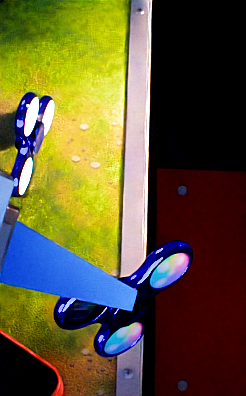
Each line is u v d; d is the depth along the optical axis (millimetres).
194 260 1457
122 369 483
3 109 557
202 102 1612
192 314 1414
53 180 536
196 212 1497
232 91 1626
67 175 538
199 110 1604
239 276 1447
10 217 269
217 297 1429
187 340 1394
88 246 517
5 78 568
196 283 1439
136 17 593
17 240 281
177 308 1418
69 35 586
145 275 368
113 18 594
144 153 546
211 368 1374
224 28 1692
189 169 1534
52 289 304
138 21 592
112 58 578
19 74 570
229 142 1576
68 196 531
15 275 283
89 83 569
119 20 593
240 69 1649
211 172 1533
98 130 553
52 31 587
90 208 528
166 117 1594
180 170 1532
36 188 533
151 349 1397
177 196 1509
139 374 483
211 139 1577
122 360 486
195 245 1469
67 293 314
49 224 523
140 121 556
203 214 1496
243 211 1501
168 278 379
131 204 529
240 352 1388
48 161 542
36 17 592
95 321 368
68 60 576
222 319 1412
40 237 293
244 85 1633
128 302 357
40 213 526
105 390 479
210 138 1578
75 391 478
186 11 1707
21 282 287
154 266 366
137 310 379
